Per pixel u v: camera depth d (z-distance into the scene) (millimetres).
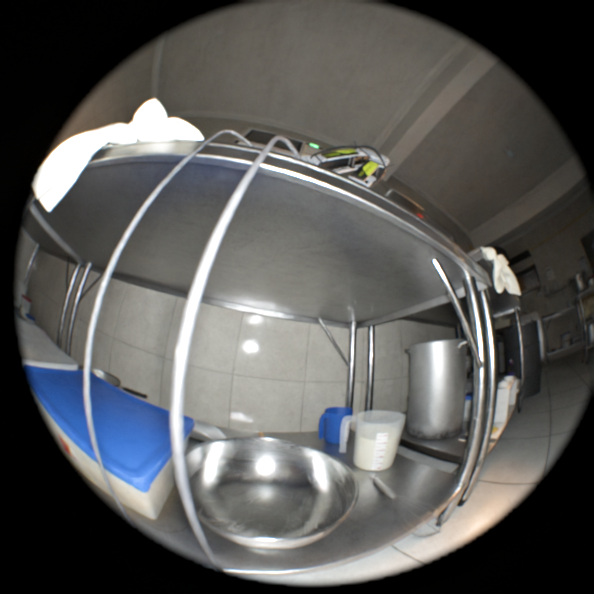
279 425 626
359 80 909
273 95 1143
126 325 505
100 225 207
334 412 634
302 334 819
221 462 238
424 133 1098
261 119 1426
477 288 314
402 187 1977
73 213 127
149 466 78
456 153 1404
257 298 624
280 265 382
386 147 1511
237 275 449
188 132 127
